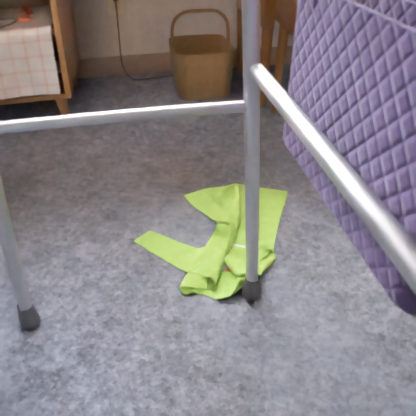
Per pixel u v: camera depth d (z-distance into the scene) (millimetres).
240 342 843
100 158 1425
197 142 1510
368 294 939
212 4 1988
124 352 824
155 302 926
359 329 864
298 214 1175
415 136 309
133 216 1171
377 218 337
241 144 1496
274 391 756
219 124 1625
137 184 1297
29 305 842
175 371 791
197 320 887
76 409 727
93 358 812
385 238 323
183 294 945
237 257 1023
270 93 555
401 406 726
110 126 1619
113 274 994
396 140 332
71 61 1635
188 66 1715
